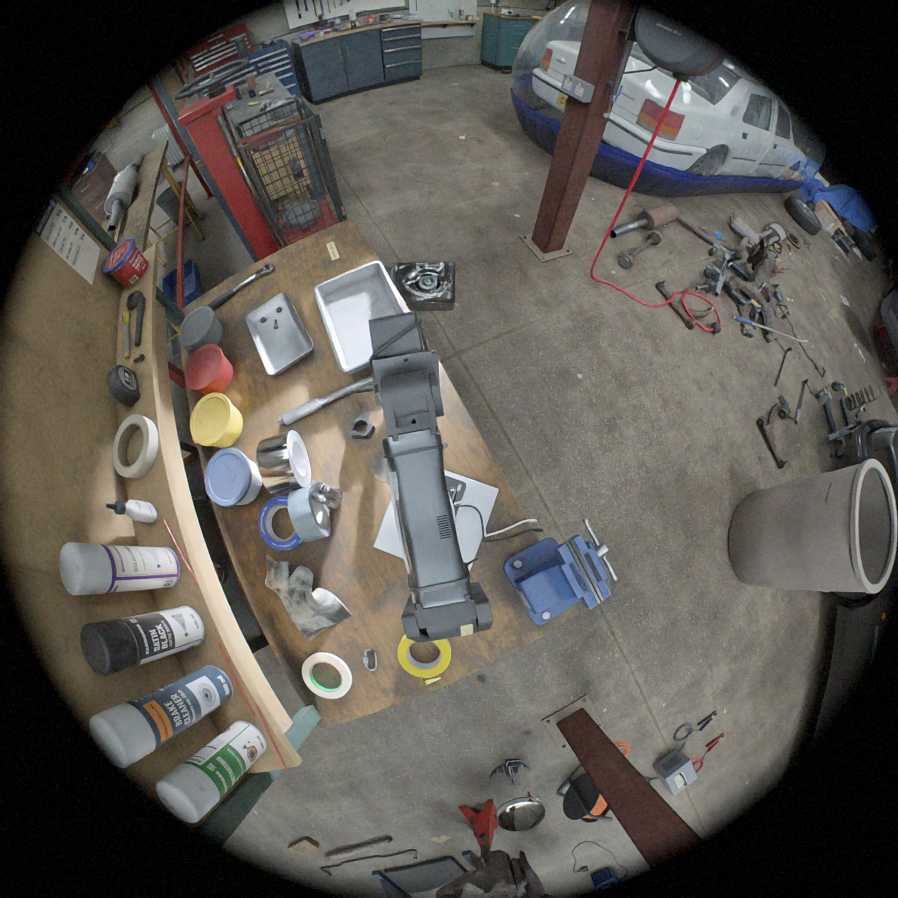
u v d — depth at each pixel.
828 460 1.655
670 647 1.371
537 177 2.195
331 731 1.237
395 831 1.052
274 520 0.745
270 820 1.002
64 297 0.348
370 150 2.282
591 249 1.988
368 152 2.272
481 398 1.688
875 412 1.808
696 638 1.377
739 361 1.818
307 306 0.896
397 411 0.354
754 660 1.312
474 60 3.034
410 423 0.356
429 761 1.211
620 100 1.633
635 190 2.203
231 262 1.930
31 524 0.209
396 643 0.683
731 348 1.841
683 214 2.204
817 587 0.900
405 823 1.076
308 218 1.091
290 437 0.696
